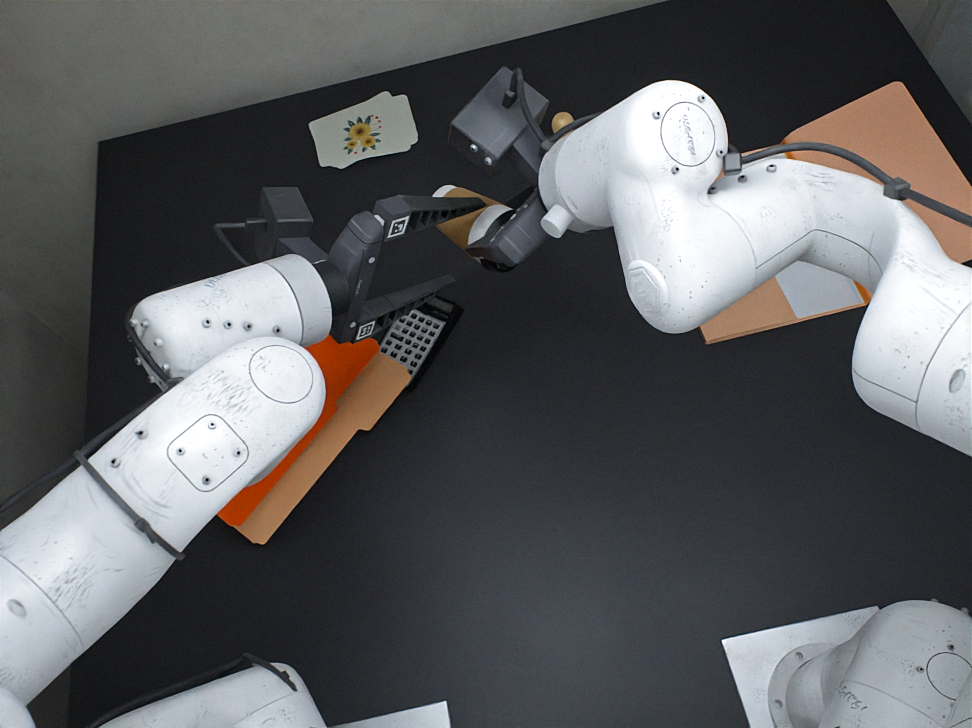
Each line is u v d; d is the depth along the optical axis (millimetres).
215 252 1234
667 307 494
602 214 547
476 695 887
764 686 844
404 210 643
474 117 595
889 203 455
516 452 1013
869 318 398
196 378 486
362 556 978
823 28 1275
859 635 639
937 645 563
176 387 480
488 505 986
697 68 1274
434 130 1290
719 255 483
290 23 1330
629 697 865
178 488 456
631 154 477
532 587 932
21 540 442
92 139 1467
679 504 954
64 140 1458
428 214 674
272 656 937
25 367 1806
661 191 479
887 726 546
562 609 916
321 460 1018
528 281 1131
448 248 1177
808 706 742
